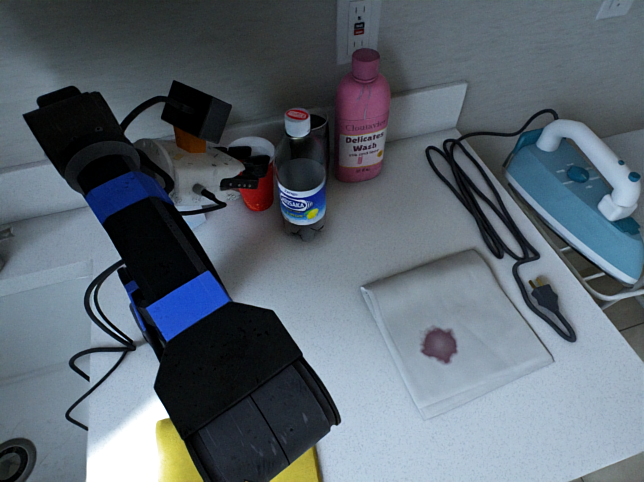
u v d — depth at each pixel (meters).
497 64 0.783
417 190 0.746
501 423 0.508
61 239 0.682
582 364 0.552
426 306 0.598
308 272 0.641
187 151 0.473
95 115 0.324
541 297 0.595
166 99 0.415
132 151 0.330
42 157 0.650
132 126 0.656
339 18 0.619
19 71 0.549
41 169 0.646
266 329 0.257
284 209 0.627
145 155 0.426
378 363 0.554
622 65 0.888
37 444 0.760
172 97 0.462
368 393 0.530
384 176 0.768
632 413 0.514
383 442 0.495
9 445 0.758
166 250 0.278
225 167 0.477
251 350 0.250
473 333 0.575
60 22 0.521
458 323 0.584
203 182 0.457
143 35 0.561
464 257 0.639
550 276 0.635
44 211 0.706
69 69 0.566
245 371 0.244
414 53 0.710
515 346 0.562
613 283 1.687
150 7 0.539
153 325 0.446
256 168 0.554
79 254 0.664
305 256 0.660
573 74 0.864
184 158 0.454
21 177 0.646
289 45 0.633
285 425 0.238
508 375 0.539
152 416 0.514
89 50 0.555
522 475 0.474
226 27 0.586
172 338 0.247
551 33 0.766
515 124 0.928
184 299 0.258
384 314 0.587
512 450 0.490
